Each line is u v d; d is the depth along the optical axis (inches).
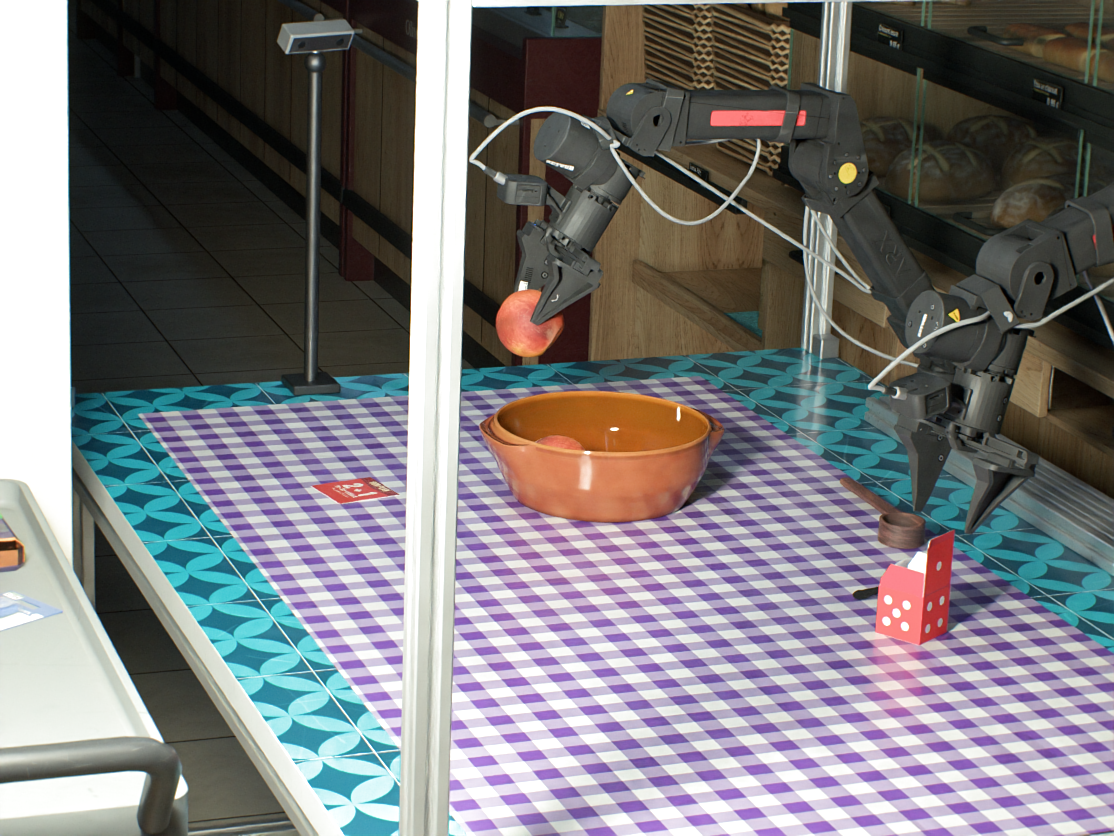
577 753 95.44
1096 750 97.33
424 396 77.91
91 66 412.45
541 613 108.35
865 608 110.26
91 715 86.77
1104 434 163.44
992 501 105.53
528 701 99.74
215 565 112.22
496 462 121.16
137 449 126.64
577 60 234.48
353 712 98.21
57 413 108.44
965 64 175.15
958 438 105.83
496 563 113.69
